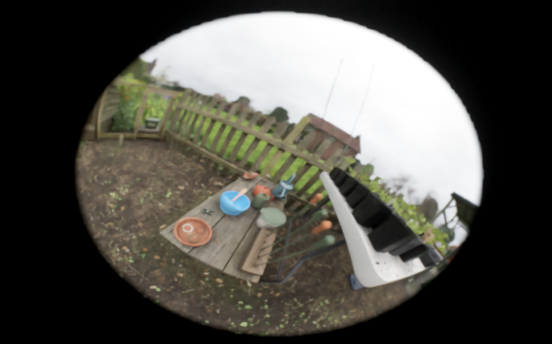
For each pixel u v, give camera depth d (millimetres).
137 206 399
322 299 316
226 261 220
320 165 1033
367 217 212
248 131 997
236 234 332
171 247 359
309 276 539
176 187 774
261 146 3890
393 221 148
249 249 276
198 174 1093
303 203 1240
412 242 107
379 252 137
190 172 1045
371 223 215
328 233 1186
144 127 913
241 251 276
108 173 313
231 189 549
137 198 438
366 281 81
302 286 434
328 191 480
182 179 894
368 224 219
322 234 1125
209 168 1304
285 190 632
